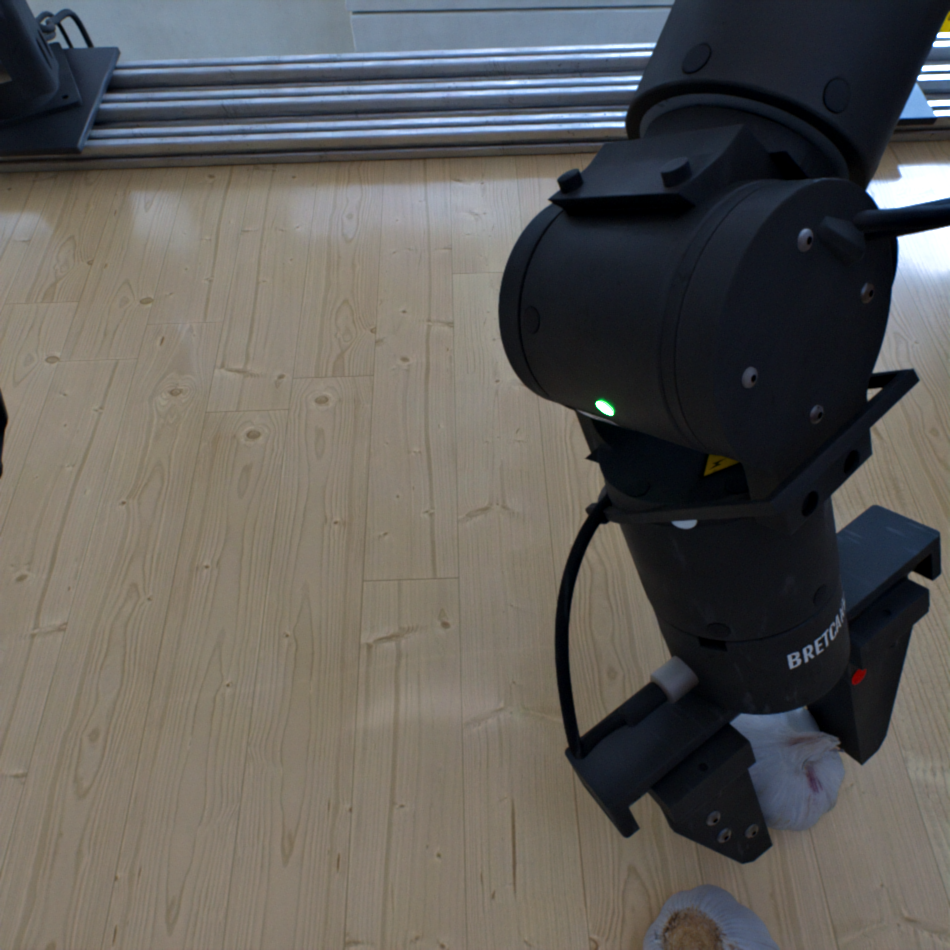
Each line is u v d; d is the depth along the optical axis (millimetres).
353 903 281
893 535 244
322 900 282
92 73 530
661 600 200
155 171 512
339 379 413
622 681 323
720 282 121
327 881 285
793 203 122
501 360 418
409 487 376
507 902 280
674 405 137
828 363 143
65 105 505
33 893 285
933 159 503
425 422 397
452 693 322
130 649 335
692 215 132
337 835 293
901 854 286
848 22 132
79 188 504
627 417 156
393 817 296
